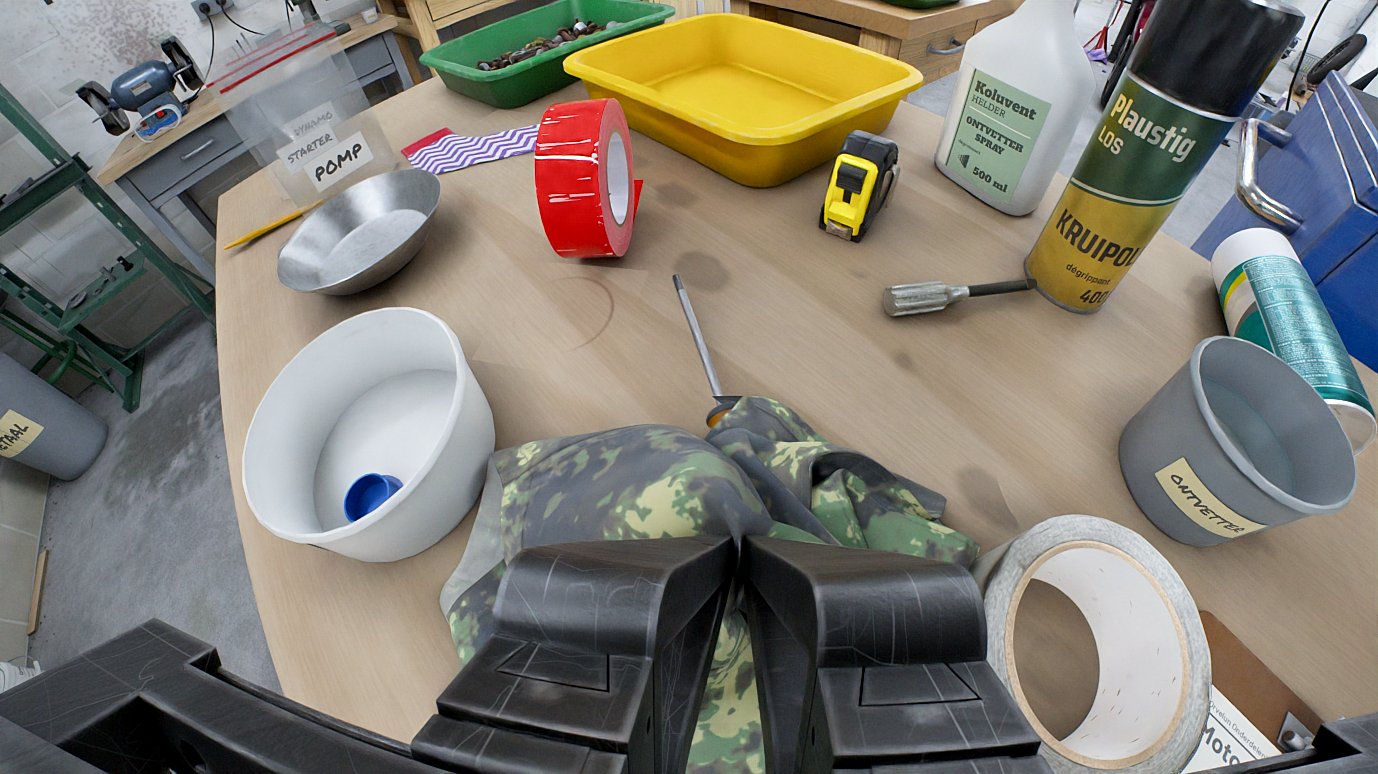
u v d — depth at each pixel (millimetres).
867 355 261
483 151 438
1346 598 141
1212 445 144
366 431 254
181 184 1187
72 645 881
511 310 304
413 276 337
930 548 166
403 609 198
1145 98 166
